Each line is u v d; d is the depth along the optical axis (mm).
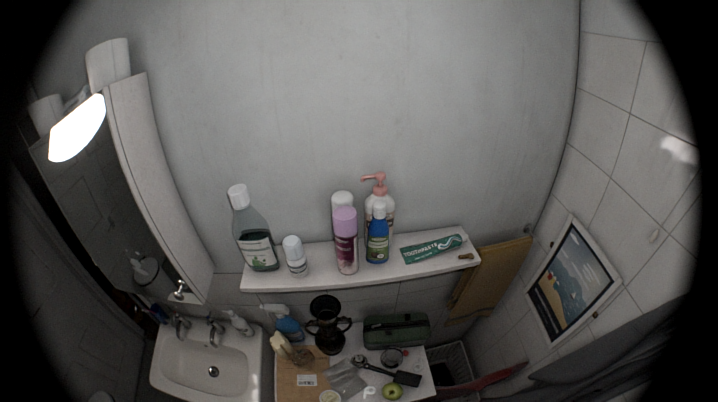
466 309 826
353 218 451
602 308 337
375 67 398
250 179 504
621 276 288
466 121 478
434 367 1276
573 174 514
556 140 522
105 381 567
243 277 529
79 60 188
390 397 604
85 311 670
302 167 505
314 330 898
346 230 457
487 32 350
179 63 319
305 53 368
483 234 709
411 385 657
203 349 809
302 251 504
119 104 237
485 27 343
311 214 580
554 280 598
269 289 511
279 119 437
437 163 536
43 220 461
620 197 312
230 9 281
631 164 260
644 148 207
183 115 389
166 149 422
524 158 551
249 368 702
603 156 366
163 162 421
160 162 408
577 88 404
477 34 355
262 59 361
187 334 772
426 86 427
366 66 396
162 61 302
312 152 488
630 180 269
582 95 392
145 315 1512
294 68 382
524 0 278
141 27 228
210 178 487
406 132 484
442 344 1349
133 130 297
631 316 218
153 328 1424
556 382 336
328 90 416
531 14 300
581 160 467
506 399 553
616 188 327
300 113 436
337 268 556
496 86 428
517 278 847
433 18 339
